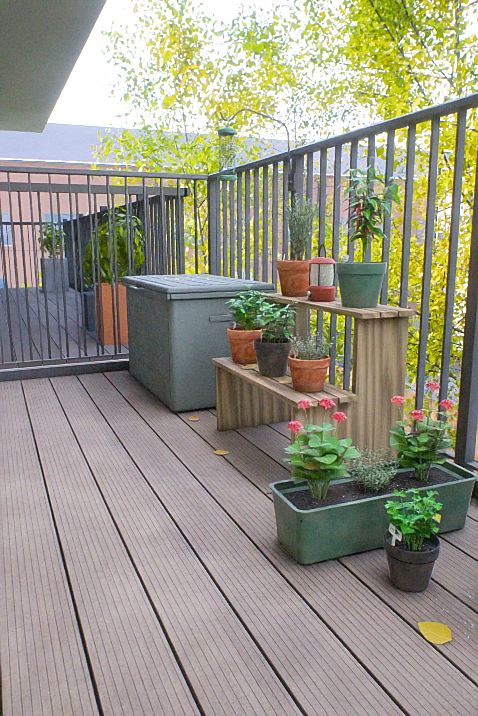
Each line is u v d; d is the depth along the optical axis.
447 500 1.383
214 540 1.392
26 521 1.490
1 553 1.336
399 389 1.751
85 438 2.123
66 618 1.103
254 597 1.167
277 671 0.964
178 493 1.654
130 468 1.839
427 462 1.536
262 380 1.835
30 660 0.991
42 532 1.433
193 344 2.385
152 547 1.361
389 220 1.862
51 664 0.981
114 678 0.949
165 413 2.430
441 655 0.998
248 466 1.851
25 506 1.575
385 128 1.799
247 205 2.836
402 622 1.086
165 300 2.370
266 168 2.626
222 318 2.409
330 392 1.685
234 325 2.098
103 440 2.101
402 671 0.962
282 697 0.908
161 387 2.533
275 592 1.183
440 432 1.369
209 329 2.401
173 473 1.798
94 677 0.952
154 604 1.145
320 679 0.945
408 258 1.796
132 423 2.298
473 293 1.529
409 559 1.151
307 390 1.679
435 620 1.091
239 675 0.955
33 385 2.920
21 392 2.783
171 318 2.334
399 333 1.712
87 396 2.705
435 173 1.655
